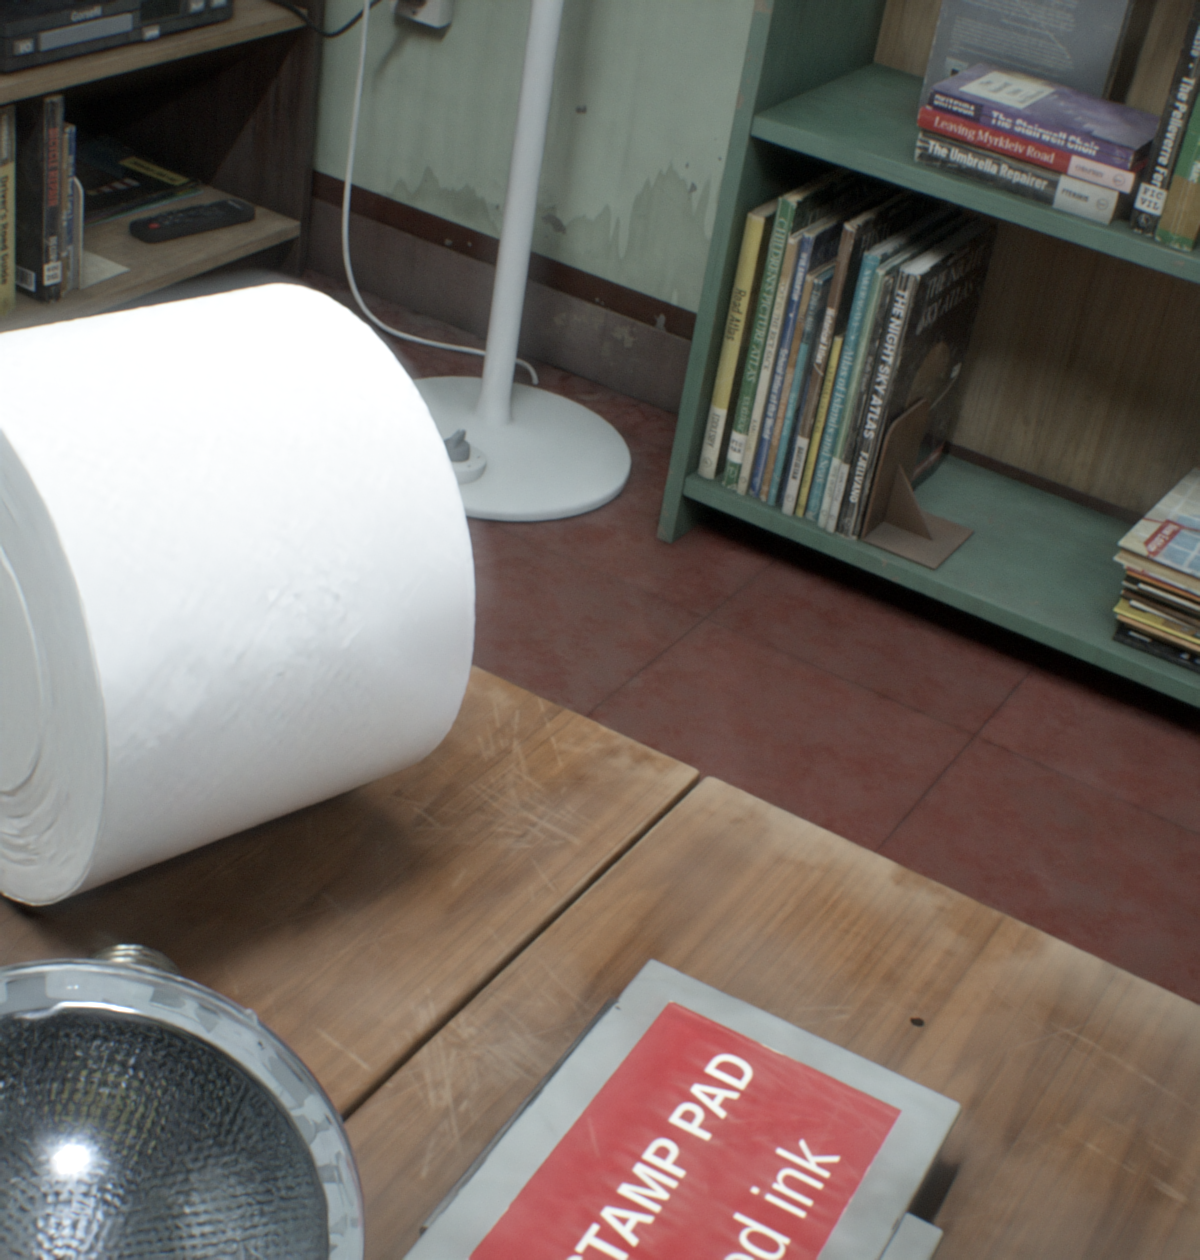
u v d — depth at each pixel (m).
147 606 0.422
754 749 1.924
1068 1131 0.471
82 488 0.420
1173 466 2.214
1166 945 1.768
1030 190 1.897
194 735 0.436
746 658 2.058
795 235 2.045
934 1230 0.418
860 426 2.078
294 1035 0.459
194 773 0.441
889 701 2.031
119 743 0.423
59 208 2.274
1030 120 1.872
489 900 0.509
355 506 0.456
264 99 2.593
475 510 2.207
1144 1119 0.479
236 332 0.469
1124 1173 0.463
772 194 2.108
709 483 2.190
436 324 2.627
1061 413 2.256
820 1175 0.424
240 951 0.480
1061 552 2.180
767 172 2.076
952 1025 0.496
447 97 2.511
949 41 2.032
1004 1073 0.484
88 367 0.443
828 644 2.105
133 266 2.441
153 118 2.696
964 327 2.181
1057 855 1.855
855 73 2.166
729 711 1.972
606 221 2.463
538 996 0.482
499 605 2.071
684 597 2.141
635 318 2.494
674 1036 0.452
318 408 0.460
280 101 2.581
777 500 2.174
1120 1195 0.457
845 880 0.537
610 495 2.285
